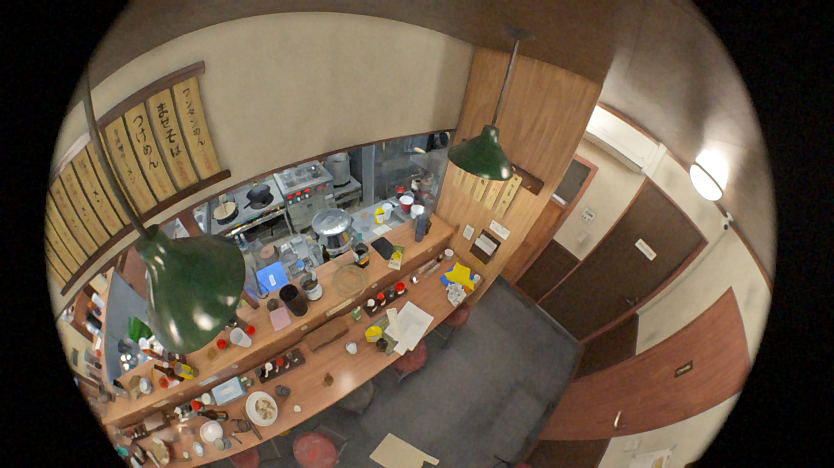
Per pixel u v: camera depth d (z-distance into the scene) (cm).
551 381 167.0
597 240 149.5
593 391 113.1
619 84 36.4
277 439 103.2
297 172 229.8
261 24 30.8
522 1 19.3
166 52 15.0
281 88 49.9
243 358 77.1
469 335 206.5
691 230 69.9
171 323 16.0
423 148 343.0
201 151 41.2
